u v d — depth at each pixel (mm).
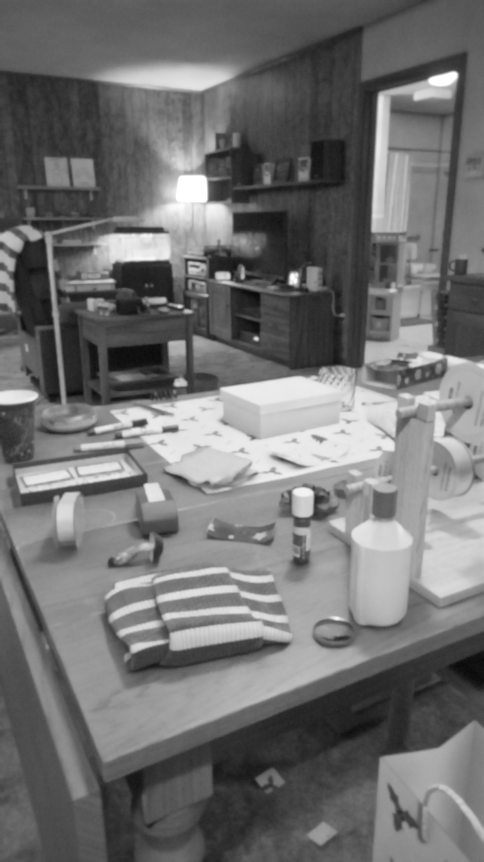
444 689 1662
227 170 6268
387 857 541
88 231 6656
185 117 6812
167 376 4077
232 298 5913
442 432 1150
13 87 5989
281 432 1223
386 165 7539
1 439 1072
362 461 1095
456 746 559
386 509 623
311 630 644
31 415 1076
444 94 6704
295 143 5473
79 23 4477
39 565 765
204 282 6435
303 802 1339
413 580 711
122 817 1305
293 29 4616
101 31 4667
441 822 581
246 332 5829
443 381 740
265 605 675
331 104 4976
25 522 874
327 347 5309
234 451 1142
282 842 1252
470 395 706
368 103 4659
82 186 6468
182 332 3920
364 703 1475
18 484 944
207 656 591
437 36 3986
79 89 6257
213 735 535
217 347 6119
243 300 5972
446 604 684
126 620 631
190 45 5040
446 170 8153
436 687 1247
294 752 1465
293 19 4386
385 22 4355
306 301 5091
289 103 5464
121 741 507
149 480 1015
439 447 817
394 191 7557
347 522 807
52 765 573
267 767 1425
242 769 1419
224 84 6369
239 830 1277
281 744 1487
